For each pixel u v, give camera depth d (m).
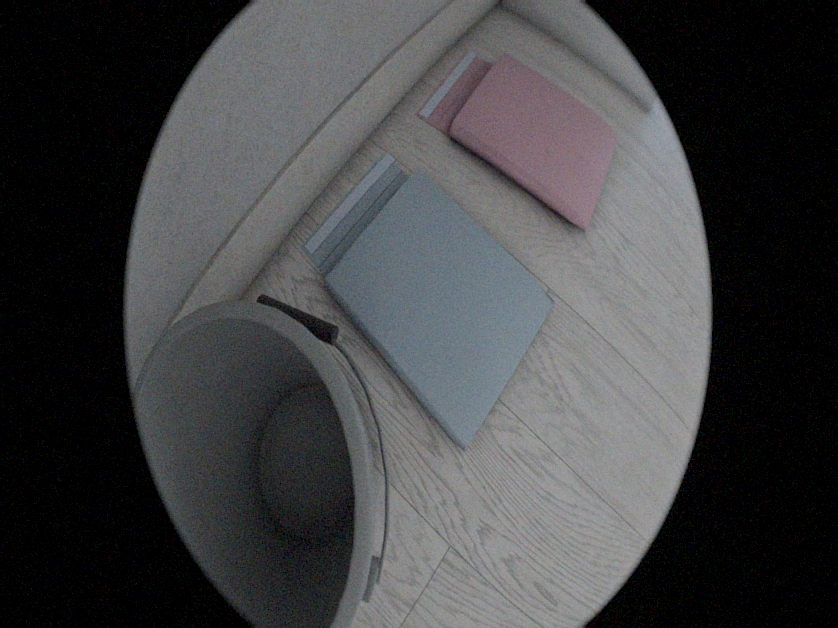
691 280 0.474
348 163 0.538
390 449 0.410
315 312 0.463
